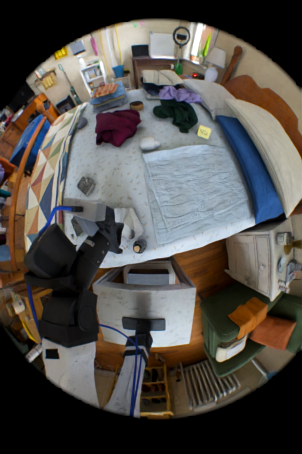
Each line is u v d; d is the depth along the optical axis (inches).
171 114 15.01
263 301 14.51
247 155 12.61
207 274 35.58
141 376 3.53
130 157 15.23
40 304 12.20
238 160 15.29
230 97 14.59
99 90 12.99
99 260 6.24
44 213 12.54
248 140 12.07
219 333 13.80
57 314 2.25
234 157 16.57
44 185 13.29
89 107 18.05
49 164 14.01
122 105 18.02
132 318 12.17
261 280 16.40
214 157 15.90
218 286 34.90
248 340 15.82
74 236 13.17
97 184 14.56
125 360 4.81
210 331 19.19
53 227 3.60
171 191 14.52
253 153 11.87
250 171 12.76
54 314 2.20
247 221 14.76
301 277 9.74
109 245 7.50
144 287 14.34
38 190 13.06
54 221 12.47
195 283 34.95
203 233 14.03
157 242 13.54
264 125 7.53
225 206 14.60
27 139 11.41
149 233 13.78
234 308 18.28
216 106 14.95
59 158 14.05
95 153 15.27
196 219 14.08
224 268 36.07
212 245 37.24
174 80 13.61
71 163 14.93
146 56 22.24
